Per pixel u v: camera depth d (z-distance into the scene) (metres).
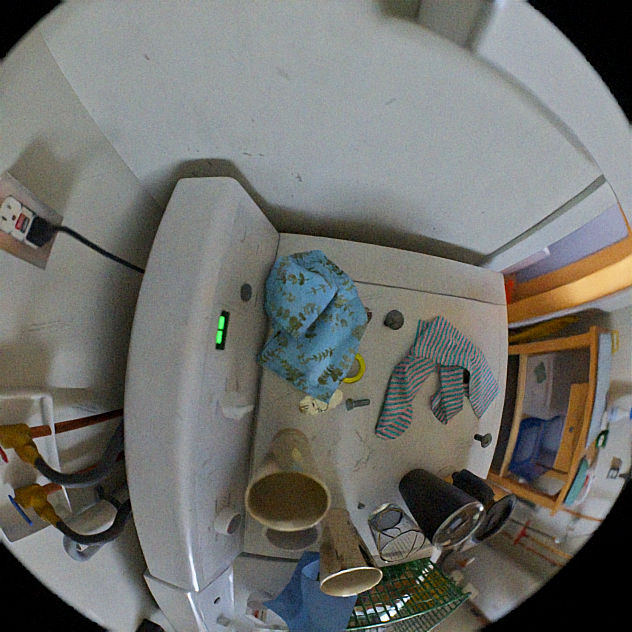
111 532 0.113
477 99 0.135
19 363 0.140
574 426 0.416
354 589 0.131
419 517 0.199
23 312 0.153
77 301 0.259
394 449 0.329
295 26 0.110
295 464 0.194
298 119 0.236
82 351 0.271
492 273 0.421
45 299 0.193
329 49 0.135
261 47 0.136
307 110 0.221
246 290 0.324
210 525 0.218
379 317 0.382
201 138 0.270
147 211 0.410
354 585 0.140
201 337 0.247
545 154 0.142
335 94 0.192
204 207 0.272
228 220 0.283
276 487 0.239
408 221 0.418
